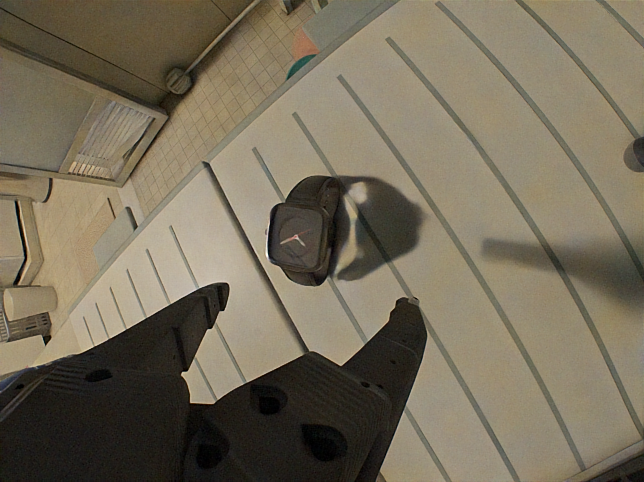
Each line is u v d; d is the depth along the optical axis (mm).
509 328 168
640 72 132
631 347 139
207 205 254
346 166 206
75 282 1333
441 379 184
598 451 144
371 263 201
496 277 171
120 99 832
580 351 152
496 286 171
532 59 158
